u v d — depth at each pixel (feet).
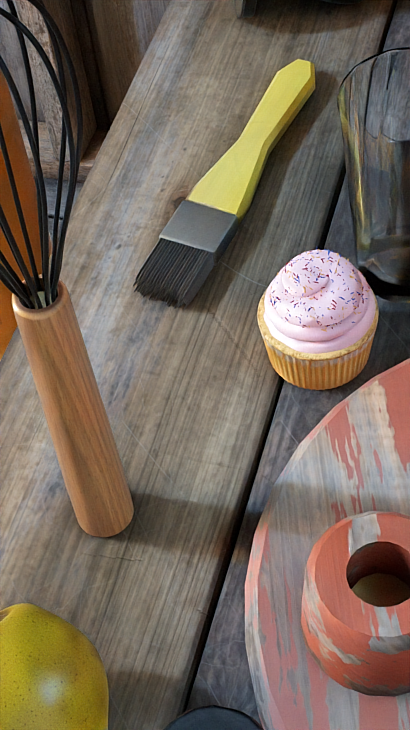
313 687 1.628
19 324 1.547
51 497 1.983
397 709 1.599
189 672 1.781
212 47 2.649
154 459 2.010
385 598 1.643
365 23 2.650
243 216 2.312
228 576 1.869
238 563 1.879
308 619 1.607
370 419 1.882
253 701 1.742
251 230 2.305
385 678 1.576
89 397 1.670
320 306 1.957
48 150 6.608
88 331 2.191
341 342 1.975
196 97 2.553
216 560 1.885
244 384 2.086
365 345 2.006
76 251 2.315
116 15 6.034
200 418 2.051
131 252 2.299
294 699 1.620
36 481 2.005
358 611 1.546
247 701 1.743
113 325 2.194
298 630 1.680
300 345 1.982
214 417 2.050
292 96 2.467
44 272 1.450
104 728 1.648
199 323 2.178
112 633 1.826
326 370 2.015
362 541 1.606
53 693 1.583
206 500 1.952
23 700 1.573
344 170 2.408
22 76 6.539
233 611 1.831
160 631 1.821
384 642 1.523
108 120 6.656
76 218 2.368
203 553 1.894
